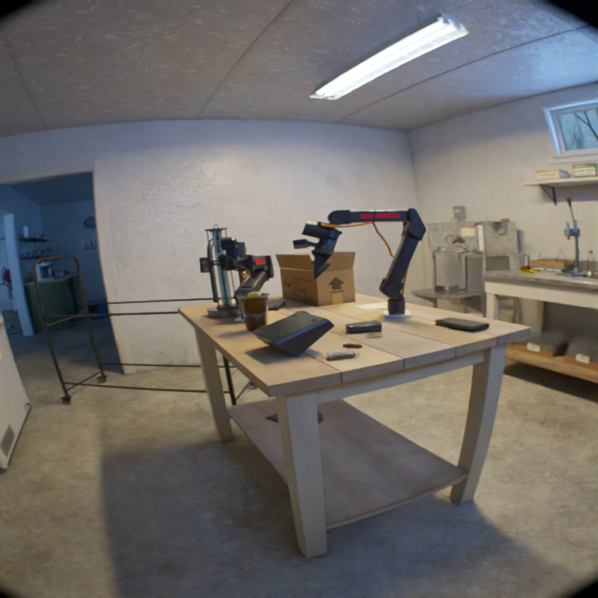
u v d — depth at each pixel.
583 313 2.447
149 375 3.134
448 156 3.320
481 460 1.209
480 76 1.993
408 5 1.141
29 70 1.412
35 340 4.621
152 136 2.874
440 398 2.326
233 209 3.256
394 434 1.583
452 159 3.289
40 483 1.452
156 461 1.756
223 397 1.925
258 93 2.463
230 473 1.648
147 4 1.031
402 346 0.999
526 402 2.080
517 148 2.599
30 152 2.529
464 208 3.337
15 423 1.889
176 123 2.916
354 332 1.166
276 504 1.386
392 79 2.204
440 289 3.016
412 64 1.907
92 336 2.858
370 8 1.203
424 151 3.584
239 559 1.033
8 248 4.615
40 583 0.756
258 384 0.848
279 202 3.385
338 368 0.868
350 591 0.835
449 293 2.865
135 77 1.879
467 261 3.482
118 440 1.976
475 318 1.244
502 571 0.799
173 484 1.545
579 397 2.001
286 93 2.499
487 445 1.198
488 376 1.108
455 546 0.993
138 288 3.104
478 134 2.902
